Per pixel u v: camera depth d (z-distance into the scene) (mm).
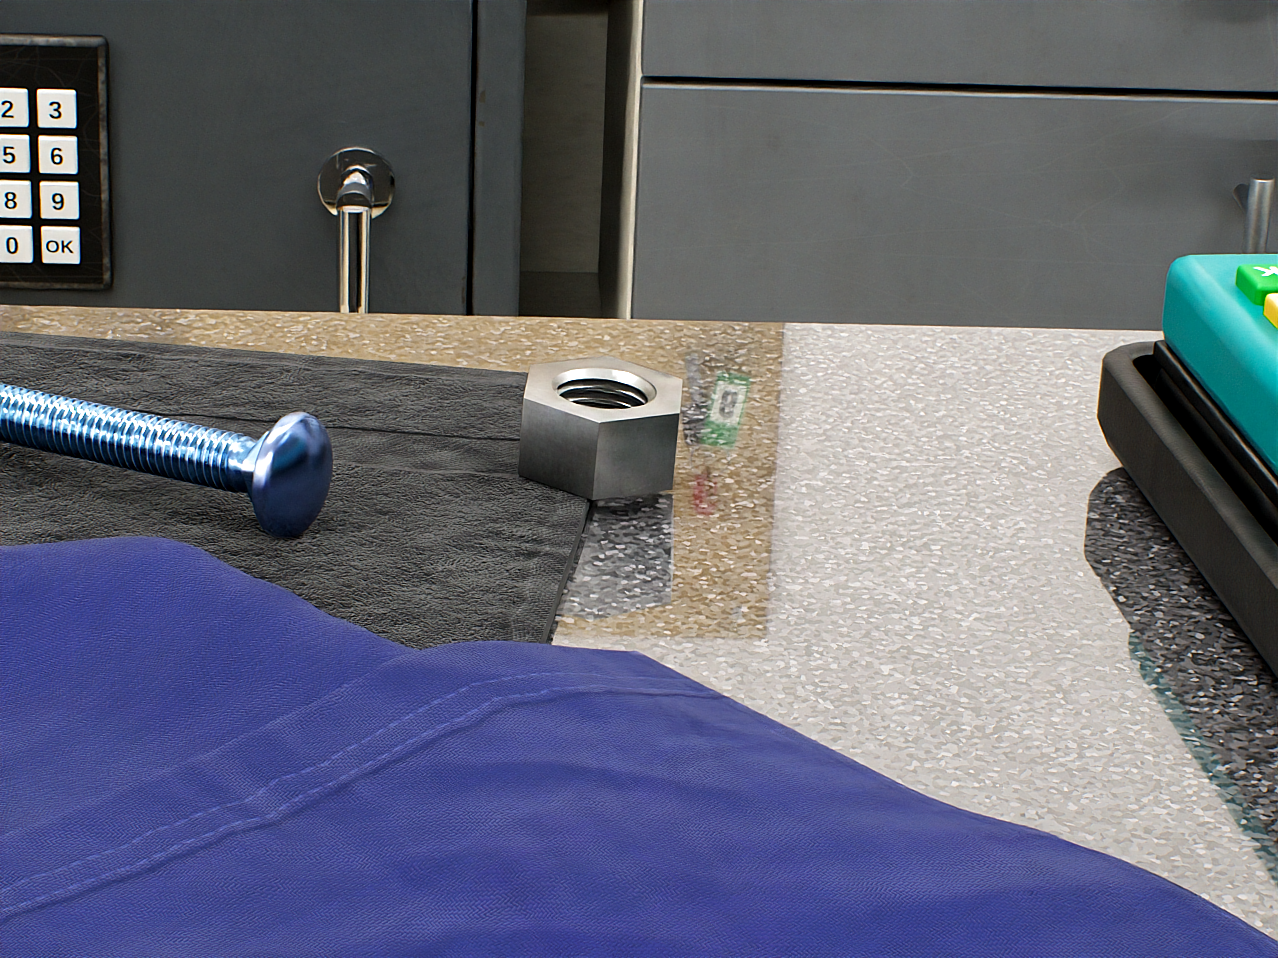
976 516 646
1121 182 1698
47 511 620
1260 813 538
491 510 629
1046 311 1724
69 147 1685
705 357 721
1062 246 1710
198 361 695
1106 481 665
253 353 701
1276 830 533
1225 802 541
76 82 1676
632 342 727
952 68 1671
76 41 1669
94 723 536
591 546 625
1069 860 498
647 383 649
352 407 675
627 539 629
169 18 1676
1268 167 1698
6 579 566
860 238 1704
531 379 644
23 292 1728
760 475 661
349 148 1700
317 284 1734
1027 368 722
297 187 1713
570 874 485
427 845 494
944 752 553
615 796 507
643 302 1712
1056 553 631
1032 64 1672
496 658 545
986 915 482
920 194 1696
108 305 1733
